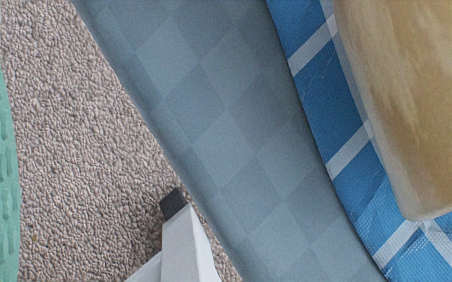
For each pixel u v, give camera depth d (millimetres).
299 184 284
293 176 284
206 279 791
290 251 285
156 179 1163
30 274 1161
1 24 1146
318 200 285
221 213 286
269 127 283
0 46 1147
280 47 282
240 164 283
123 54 283
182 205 1100
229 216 286
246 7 281
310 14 281
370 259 286
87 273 1165
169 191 1165
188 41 281
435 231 286
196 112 282
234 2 281
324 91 282
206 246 992
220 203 286
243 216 285
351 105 283
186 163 285
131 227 1165
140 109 290
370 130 283
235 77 282
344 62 282
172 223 1066
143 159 1161
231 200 285
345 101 282
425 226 285
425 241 286
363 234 285
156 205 1165
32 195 1157
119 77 290
